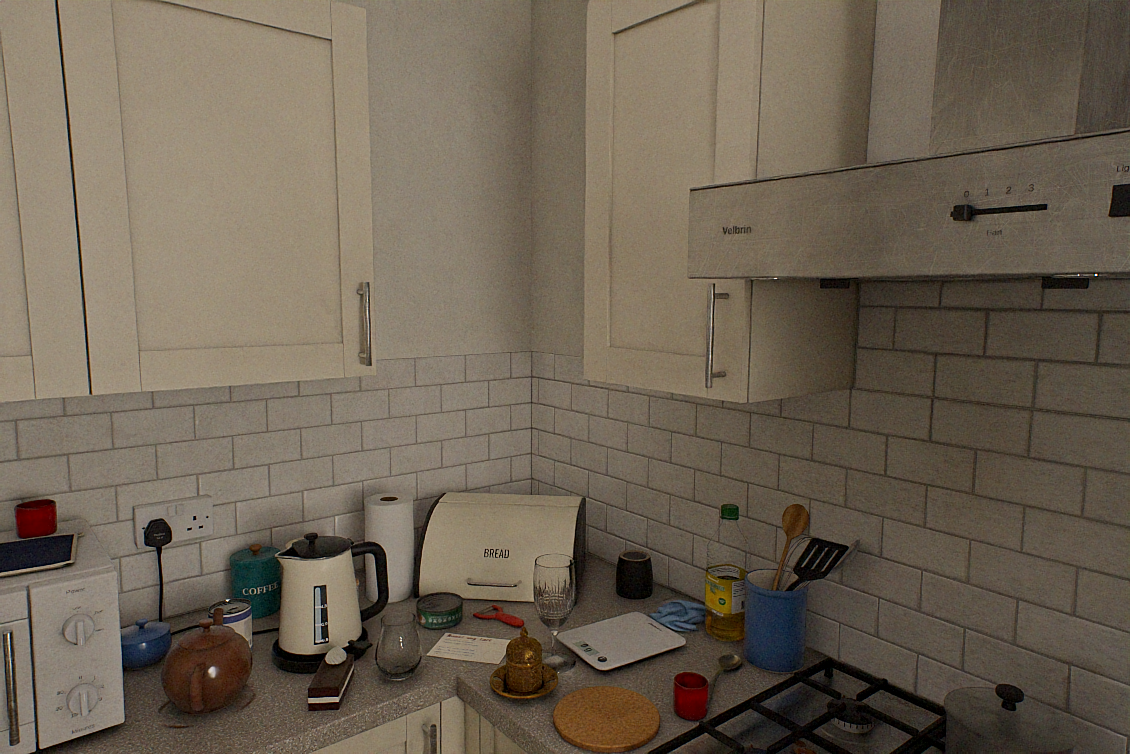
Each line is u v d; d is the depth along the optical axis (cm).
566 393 210.8
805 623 146.3
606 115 142.6
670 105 131.1
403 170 192.5
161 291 132.4
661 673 144.4
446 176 200.2
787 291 127.4
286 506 181.9
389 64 187.6
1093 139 71.6
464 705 149.7
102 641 122.8
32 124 118.9
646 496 188.7
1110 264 71.2
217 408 170.0
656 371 137.1
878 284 137.7
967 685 130.9
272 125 141.1
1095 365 113.2
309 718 129.3
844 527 146.5
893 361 136.5
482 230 208.7
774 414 157.1
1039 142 75.0
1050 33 97.5
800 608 144.1
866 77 135.3
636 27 136.1
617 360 145.0
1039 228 75.4
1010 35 100.9
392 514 173.3
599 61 143.0
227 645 132.2
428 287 200.0
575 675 143.4
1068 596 118.1
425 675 143.2
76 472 154.9
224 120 136.0
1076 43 95.5
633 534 193.4
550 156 209.5
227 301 139.1
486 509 188.1
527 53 212.3
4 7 115.8
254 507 177.2
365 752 137.1
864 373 141.0
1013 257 77.3
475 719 146.9
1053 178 74.2
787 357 129.3
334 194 149.5
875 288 138.2
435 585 177.6
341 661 139.0
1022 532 122.5
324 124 147.0
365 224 153.2
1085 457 114.9
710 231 107.2
